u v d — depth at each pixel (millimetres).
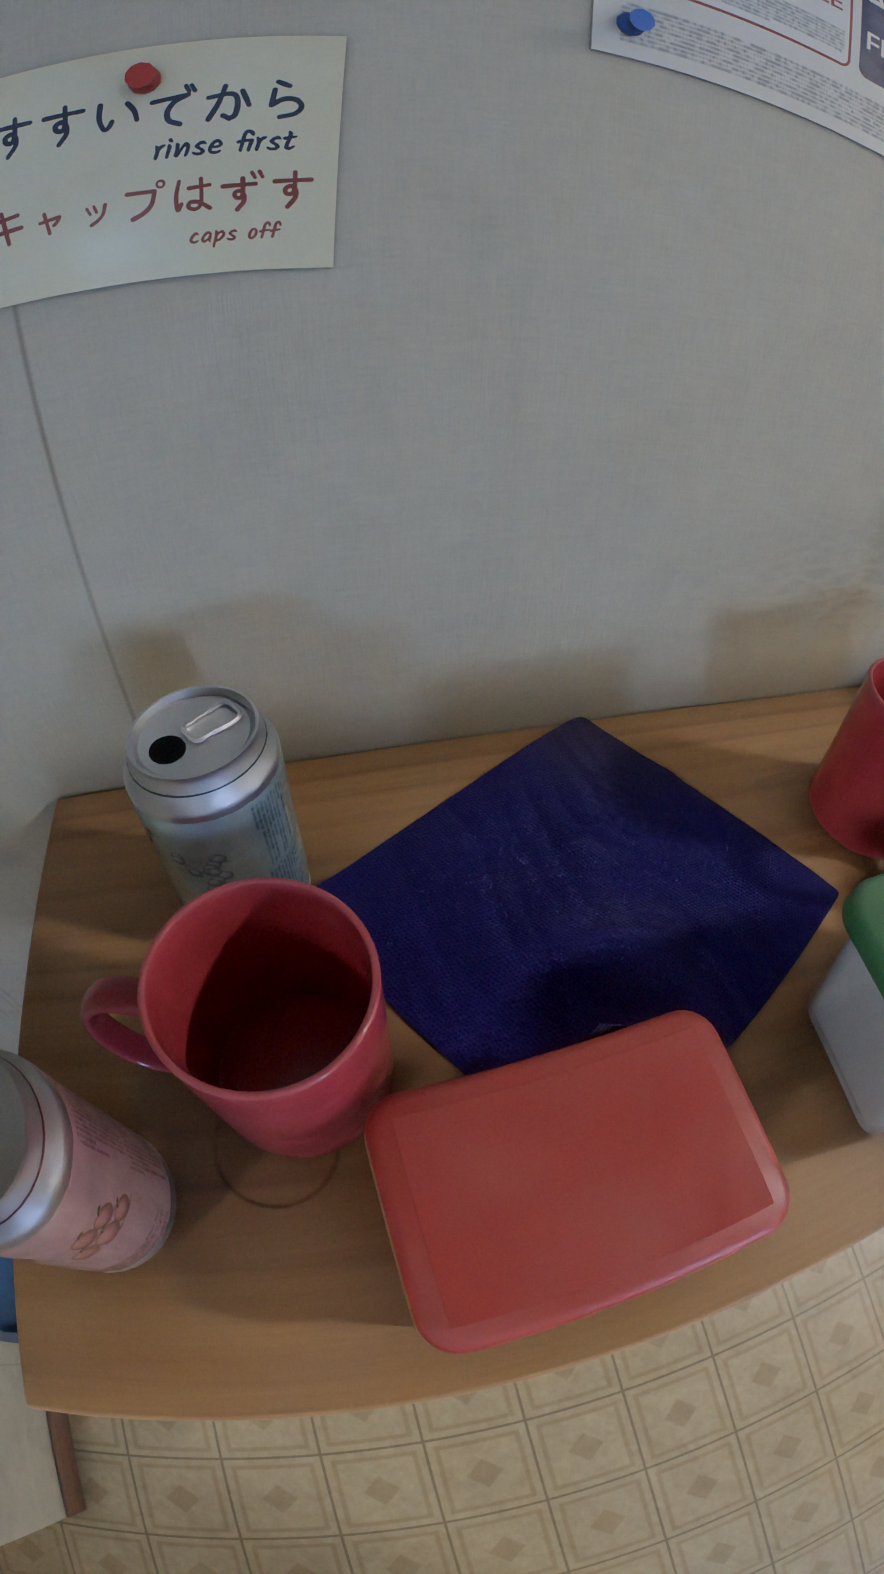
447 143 176
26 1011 281
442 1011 291
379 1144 193
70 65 114
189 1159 240
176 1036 217
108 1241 166
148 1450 566
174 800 230
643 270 227
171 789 229
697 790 388
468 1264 165
